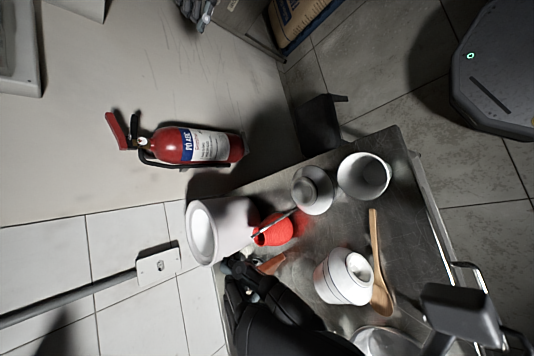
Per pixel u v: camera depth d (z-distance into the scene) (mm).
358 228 408
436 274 322
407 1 992
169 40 868
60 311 437
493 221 840
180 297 613
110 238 532
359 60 1176
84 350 446
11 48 462
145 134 682
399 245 357
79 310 457
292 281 552
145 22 806
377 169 368
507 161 800
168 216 653
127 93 677
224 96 1019
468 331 83
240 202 587
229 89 1062
